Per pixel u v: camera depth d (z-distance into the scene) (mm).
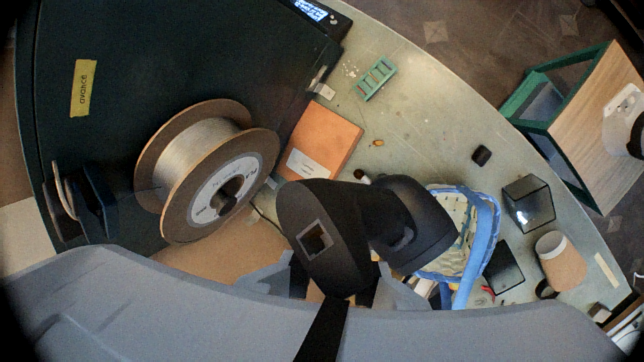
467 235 425
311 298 558
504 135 383
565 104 422
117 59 121
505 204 411
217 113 257
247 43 231
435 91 415
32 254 201
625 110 291
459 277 376
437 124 430
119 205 208
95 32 92
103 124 141
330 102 499
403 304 74
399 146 469
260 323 50
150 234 298
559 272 315
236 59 236
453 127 419
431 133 439
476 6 904
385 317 58
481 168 416
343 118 488
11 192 130
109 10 91
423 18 1028
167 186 215
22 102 67
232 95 275
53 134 101
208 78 221
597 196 411
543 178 367
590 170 410
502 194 410
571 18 696
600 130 376
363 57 448
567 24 719
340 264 81
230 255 523
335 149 513
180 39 159
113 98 137
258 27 226
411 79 426
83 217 116
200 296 55
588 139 398
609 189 389
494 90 994
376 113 469
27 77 64
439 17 996
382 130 474
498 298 458
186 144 220
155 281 55
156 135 194
